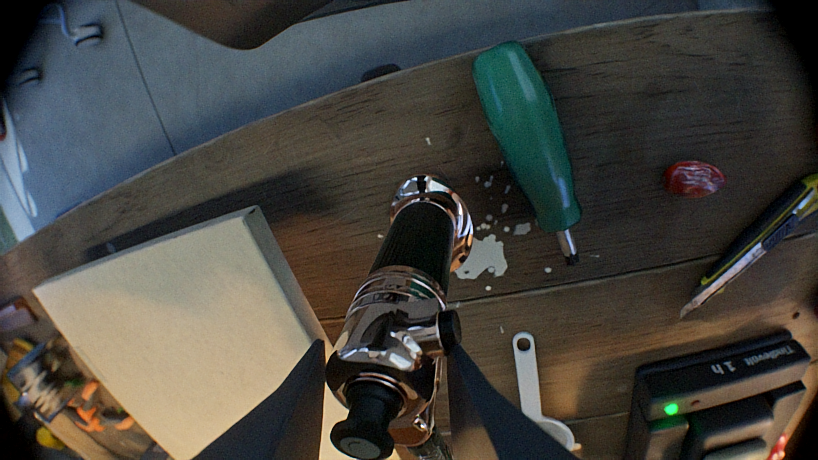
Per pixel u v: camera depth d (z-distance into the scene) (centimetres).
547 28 86.7
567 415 30.0
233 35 7.4
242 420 7.1
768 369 20.1
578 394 28.5
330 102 20.1
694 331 23.8
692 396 21.8
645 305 23.4
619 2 79.5
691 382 22.5
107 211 26.8
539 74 15.7
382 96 19.5
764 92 15.3
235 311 20.6
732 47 14.7
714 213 19.3
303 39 97.3
